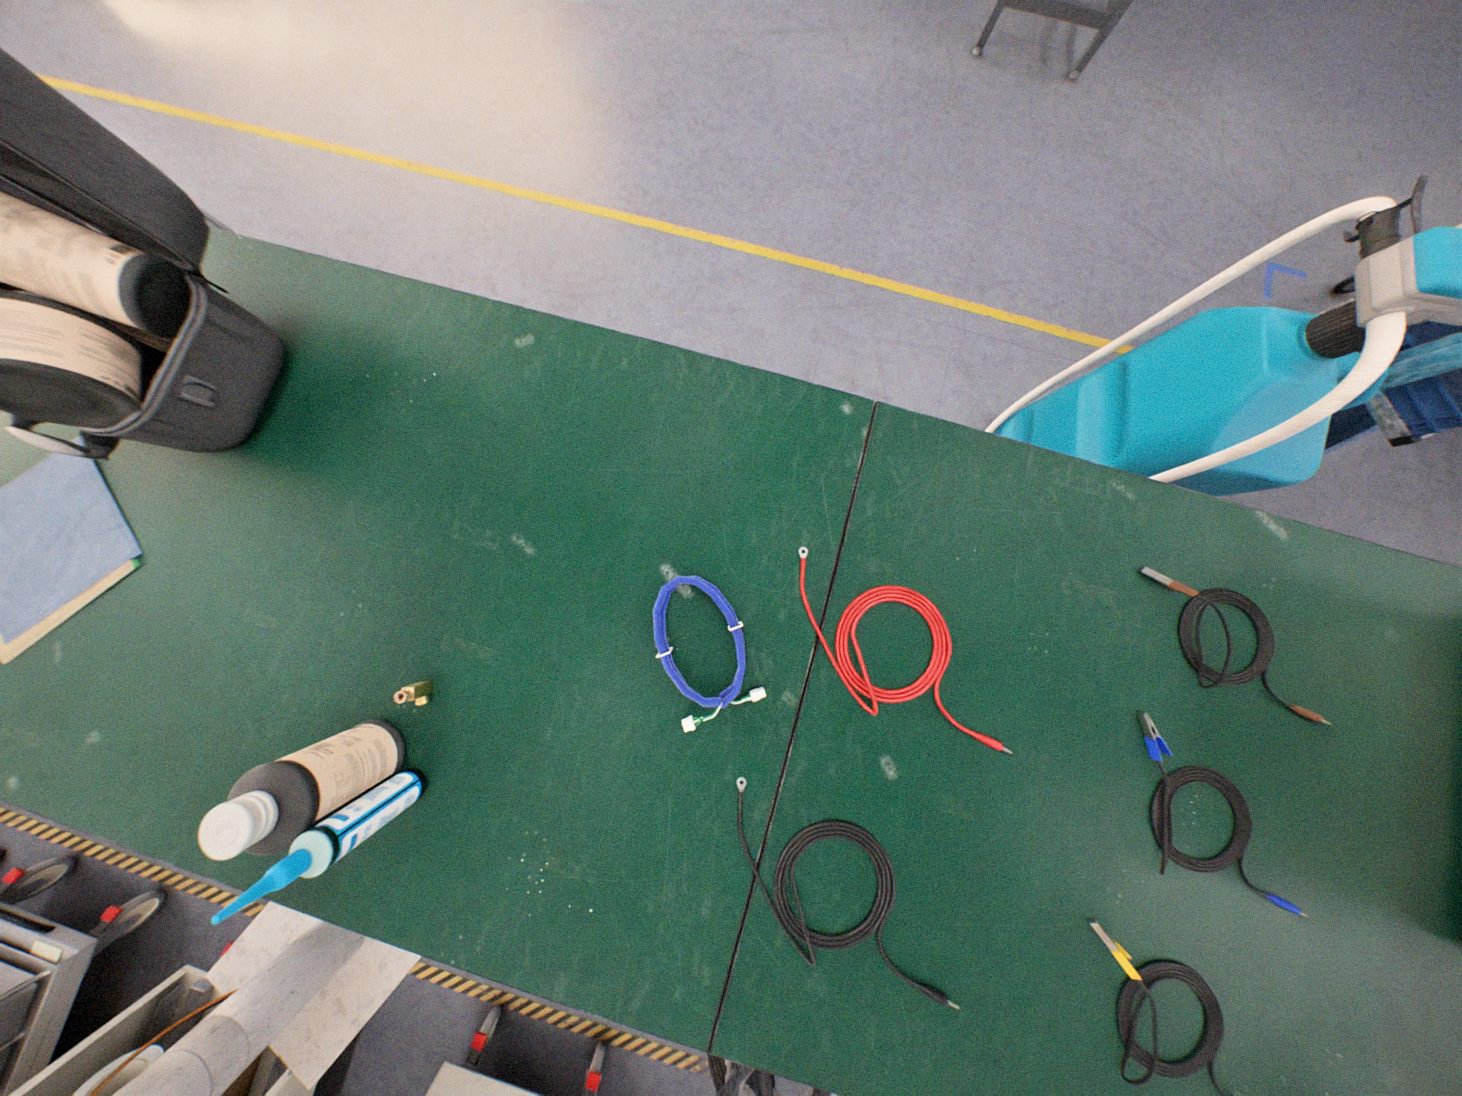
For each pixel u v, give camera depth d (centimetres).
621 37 145.2
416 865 37.9
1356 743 38.5
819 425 42.9
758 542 41.4
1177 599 40.4
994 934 36.8
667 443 42.8
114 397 31.9
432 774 38.9
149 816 38.6
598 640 40.4
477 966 36.8
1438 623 39.9
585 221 135.7
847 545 41.3
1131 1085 35.1
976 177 136.9
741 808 38.0
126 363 33.4
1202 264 132.3
